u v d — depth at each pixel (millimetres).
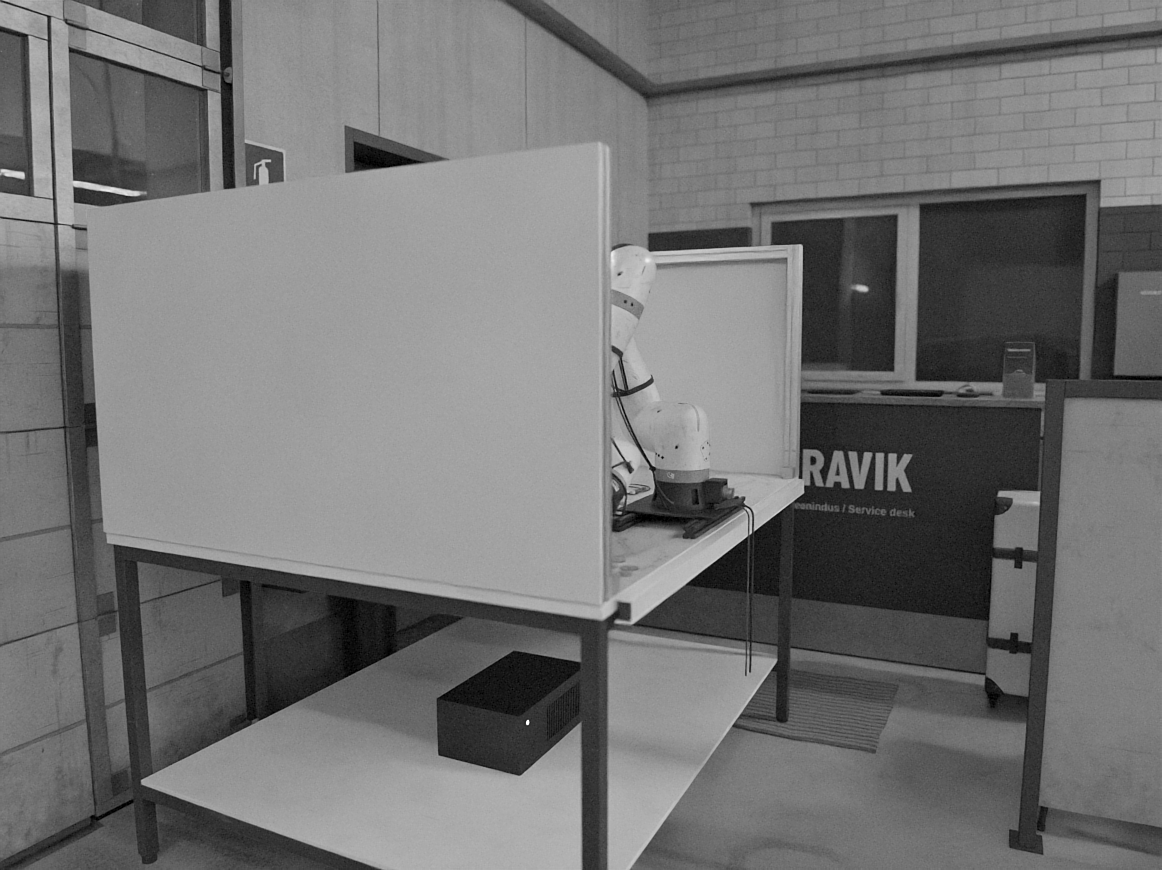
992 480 3204
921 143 4977
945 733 2783
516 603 1500
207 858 2102
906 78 4978
